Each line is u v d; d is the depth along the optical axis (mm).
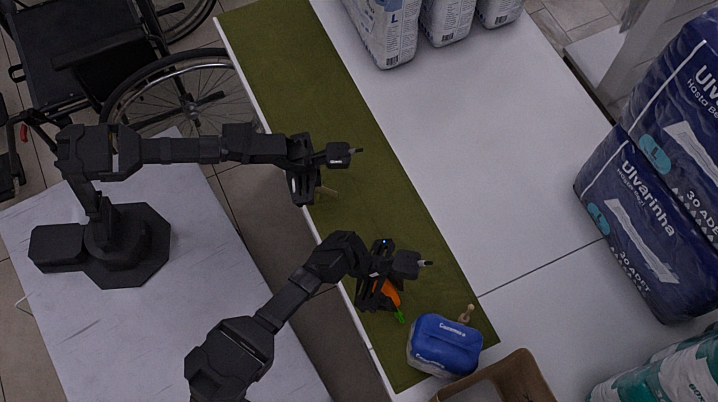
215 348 913
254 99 1494
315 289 1037
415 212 1367
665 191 1090
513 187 1392
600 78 2425
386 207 1372
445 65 1534
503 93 1498
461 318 1240
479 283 1299
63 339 1337
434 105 1485
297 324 2138
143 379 1301
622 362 1231
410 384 1213
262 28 1583
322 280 1048
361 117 1471
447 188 1392
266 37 1571
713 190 951
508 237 1342
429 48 1556
